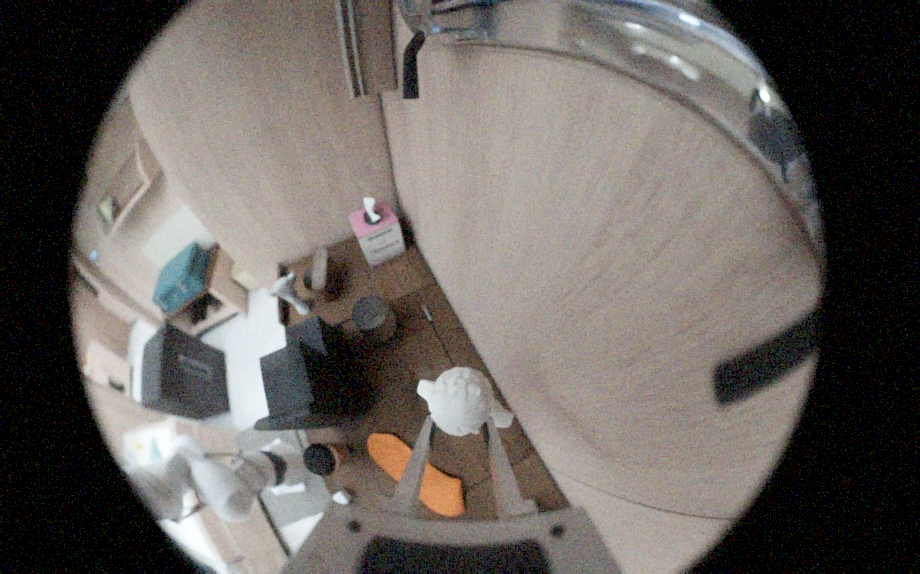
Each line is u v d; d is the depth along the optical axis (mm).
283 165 390
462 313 473
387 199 635
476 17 81
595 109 72
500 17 69
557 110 92
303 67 244
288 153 376
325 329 409
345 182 521
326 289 497
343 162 474
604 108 68
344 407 306
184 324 955
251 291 1406
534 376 255
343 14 134
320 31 196
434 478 314
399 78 255
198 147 213
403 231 682
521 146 133
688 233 56
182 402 487
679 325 70
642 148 62
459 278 394
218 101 180
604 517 146
